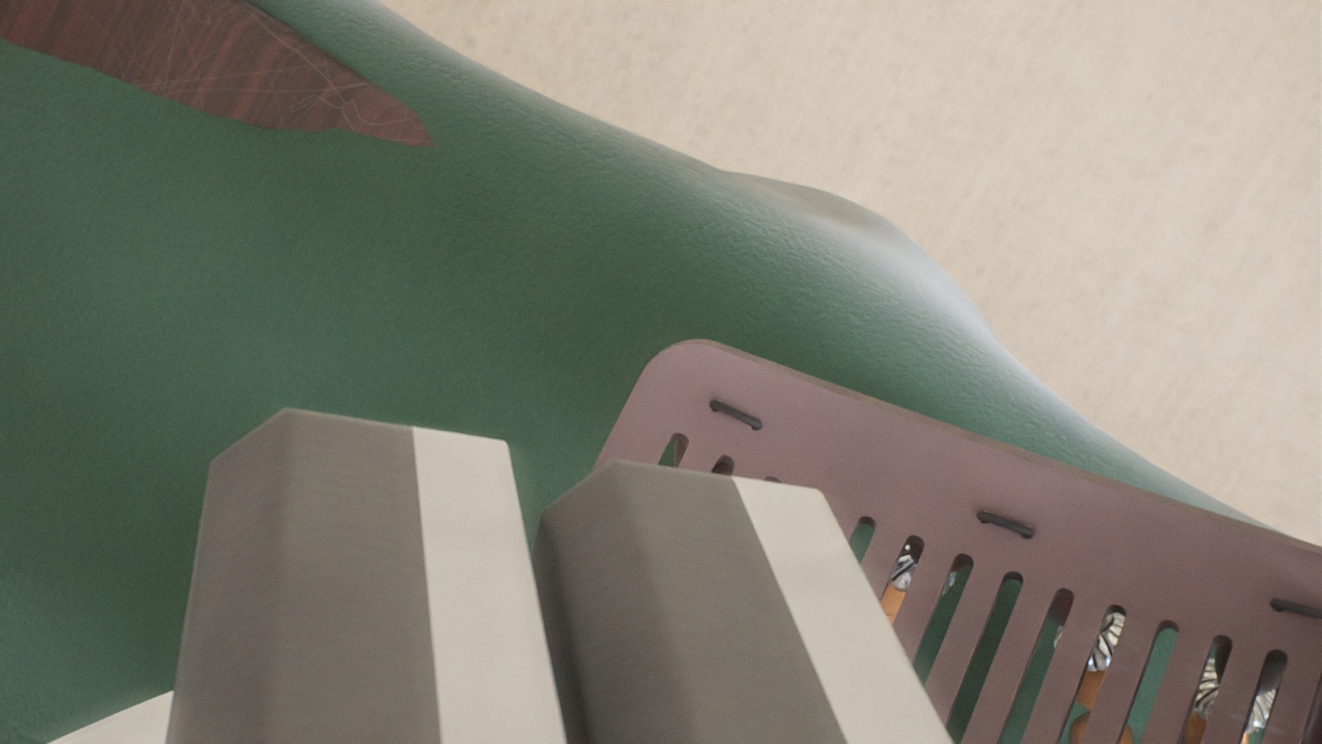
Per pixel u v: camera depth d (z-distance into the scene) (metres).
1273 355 1.013
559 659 0.062
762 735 0.054
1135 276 1.029
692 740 0.053
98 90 0.332
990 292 1.045
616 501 0.067
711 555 0.064
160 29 0.330
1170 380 1.024
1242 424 1.016
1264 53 1.016
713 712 0.055
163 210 0.329
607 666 0.059
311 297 0.323
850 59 1.063
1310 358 1.009
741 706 0.055
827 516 0.069
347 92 0.323
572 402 0.310
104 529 0.331
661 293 0.307
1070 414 0.304
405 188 0.319
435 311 0.317
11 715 0.334
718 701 0.055
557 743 0.051
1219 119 1.020
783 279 0.306
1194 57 1.023
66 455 0.332
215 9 0.328
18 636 0.334
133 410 0.330
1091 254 1.034
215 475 0.066
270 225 0.325
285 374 0.324
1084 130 1.035
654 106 1.086
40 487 0.333
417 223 0.319
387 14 0.337
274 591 0.056
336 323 0.322
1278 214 1.013
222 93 0.328
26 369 0.334
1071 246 1.036
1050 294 1.038
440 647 0.055
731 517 0.067
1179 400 1.023
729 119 1.077
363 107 0.322
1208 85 1.022
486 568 0.060
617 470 0.069
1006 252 1.043
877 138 1.059
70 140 0.333
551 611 0.065
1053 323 1.038
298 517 0.060
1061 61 1.038
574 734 0.059
